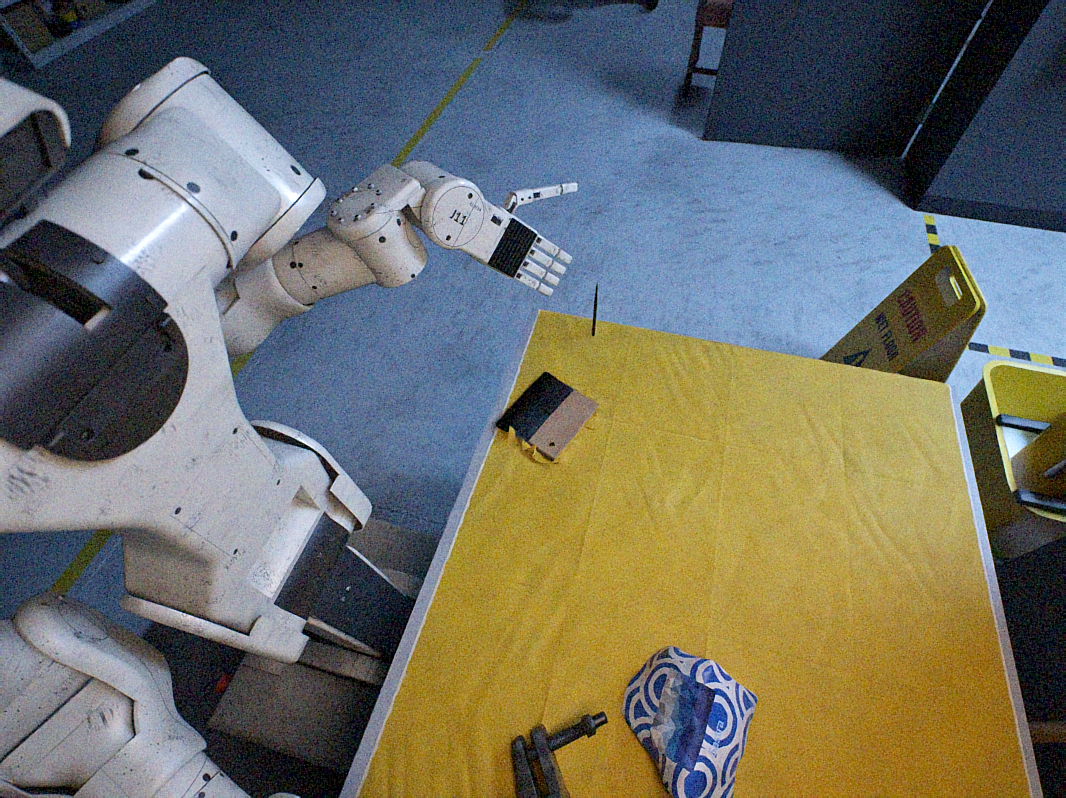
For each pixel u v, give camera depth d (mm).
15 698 428
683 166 2886
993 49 2224
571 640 772
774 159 2915
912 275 1686
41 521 296
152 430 344
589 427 976
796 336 2176
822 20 2472
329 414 1981
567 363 1068
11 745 442
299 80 3507
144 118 384
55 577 1644
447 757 693
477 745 700
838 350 1967
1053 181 2371
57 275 293
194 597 488
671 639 771
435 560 842
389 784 677
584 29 3917
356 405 2003
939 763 683
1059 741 761
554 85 3429
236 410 435
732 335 2183
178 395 357
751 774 679
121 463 338
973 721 709
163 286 334
